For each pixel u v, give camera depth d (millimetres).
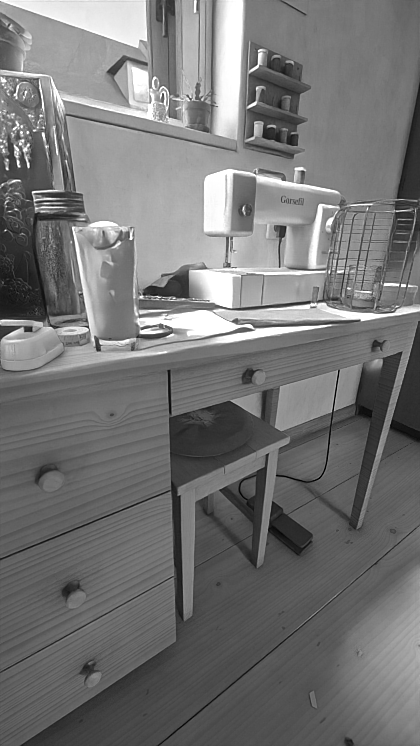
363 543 1018
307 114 1038
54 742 590
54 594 462
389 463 1407
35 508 404
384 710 642
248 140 930
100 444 426
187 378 473
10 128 462
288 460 1414
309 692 668
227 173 626
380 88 1172
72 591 462
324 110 1069
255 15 851
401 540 1033
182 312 651
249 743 596
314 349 616
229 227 660
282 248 1159
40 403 367
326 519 1107
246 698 657
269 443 746
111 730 608
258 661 719
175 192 887
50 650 492
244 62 876
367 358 733
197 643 749
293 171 1079
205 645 746
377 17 1065
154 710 637
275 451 789
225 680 685
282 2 879
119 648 579
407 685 681
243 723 622
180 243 942
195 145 876
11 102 452
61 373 344
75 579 475
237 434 726
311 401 1563
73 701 557
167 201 883
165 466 500
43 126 470
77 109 718
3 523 388
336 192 800
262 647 744
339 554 979
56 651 499
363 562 955
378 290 663
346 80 1078
